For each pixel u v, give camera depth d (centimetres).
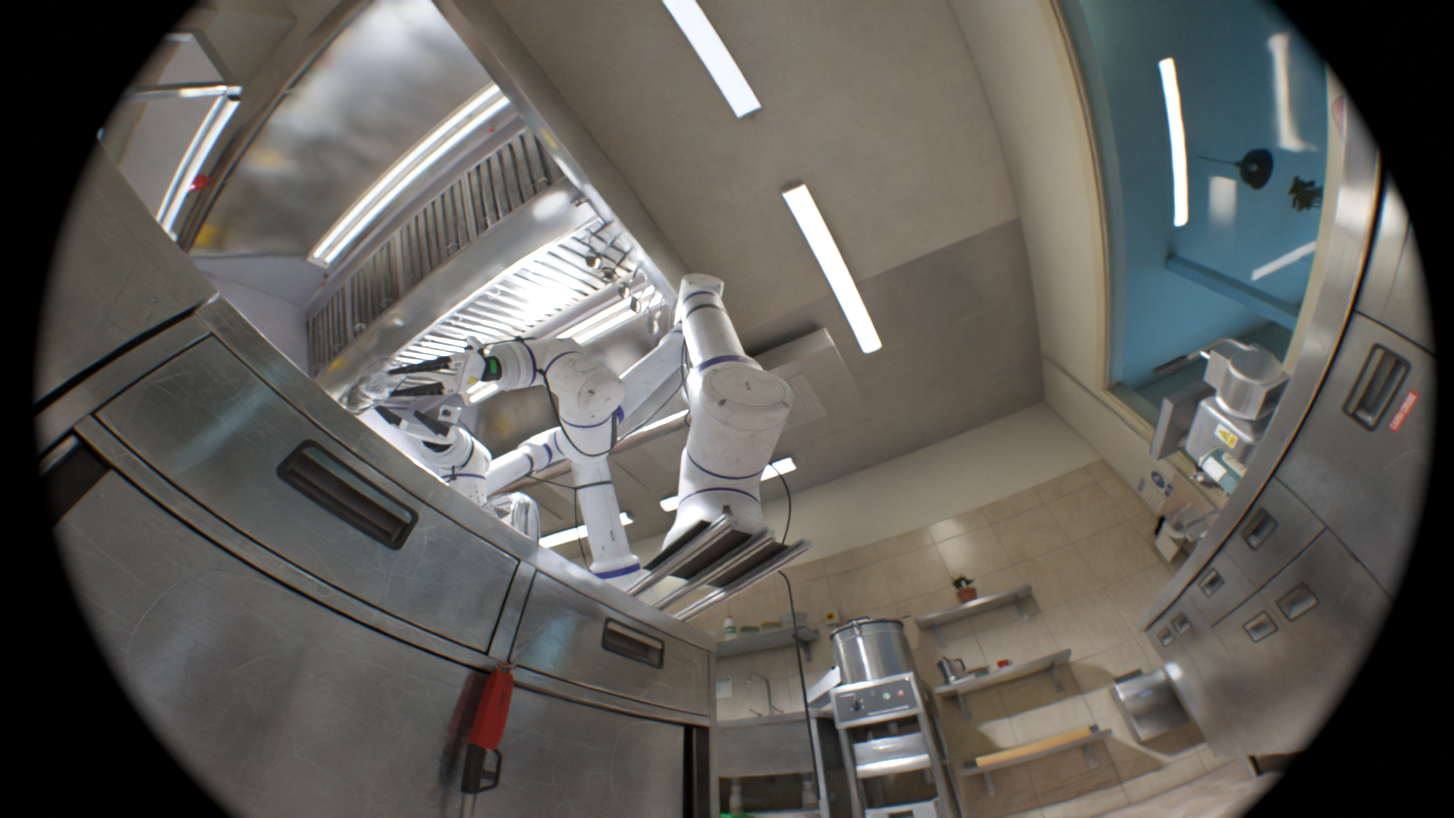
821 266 235.0
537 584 55.7
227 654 20.0
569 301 198.5
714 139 192.6
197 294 28.2
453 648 39.4
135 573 16.3
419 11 96.3
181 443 23.7
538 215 139.3
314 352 188.2
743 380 71.3
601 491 127.6
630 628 67.1
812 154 198.8
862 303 250.7
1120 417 212.8
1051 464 272.0
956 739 170.2
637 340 211.6
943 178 206.4
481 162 154.7
